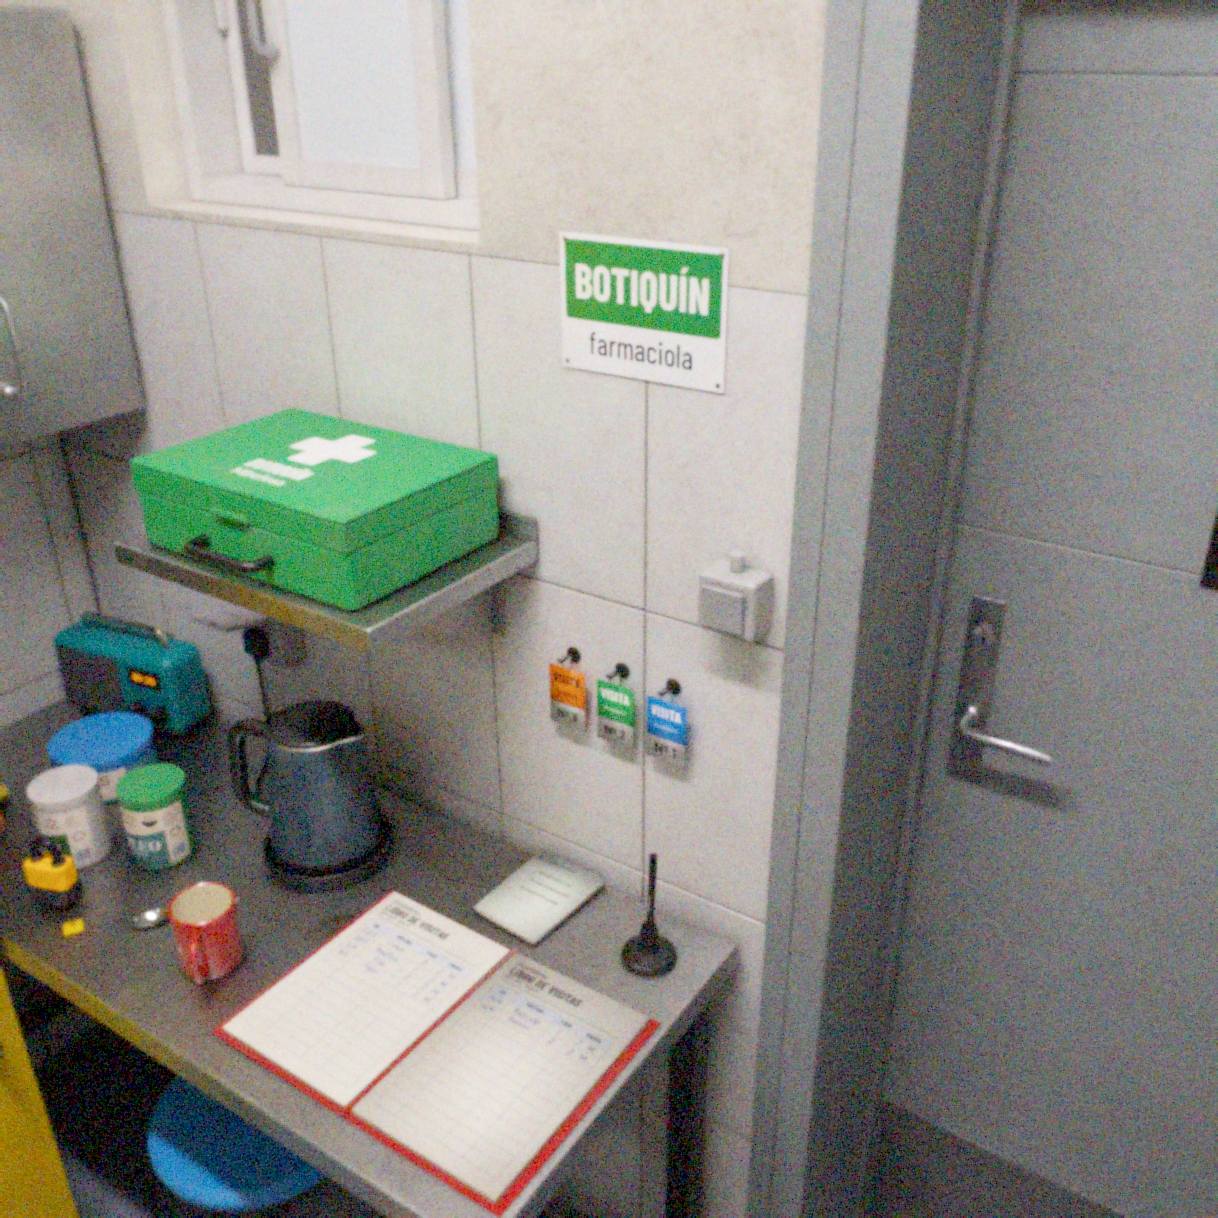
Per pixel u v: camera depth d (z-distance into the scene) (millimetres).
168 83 1632
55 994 2189
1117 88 1167
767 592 1293
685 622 1396
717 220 1178
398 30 1411
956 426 1359
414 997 1428
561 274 1304
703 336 1234
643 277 1247
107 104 1621
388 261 1443
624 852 1604
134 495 1946
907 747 1540
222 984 1463
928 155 1096
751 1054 1614
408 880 1639
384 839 1695
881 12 1013
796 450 1226
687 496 1325
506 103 1264
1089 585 1370
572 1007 1412
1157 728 1389
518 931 1529
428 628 1456
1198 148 1148
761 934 1517
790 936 1483
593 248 1268
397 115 1459
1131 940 1513
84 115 1615
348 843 1618
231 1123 1650
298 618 1312
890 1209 1950
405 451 1438
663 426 1307
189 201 1695
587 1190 1967
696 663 1408
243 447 1453
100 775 1782
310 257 1515
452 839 1722
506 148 1285
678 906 1584
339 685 1825
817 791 1370
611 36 1167
